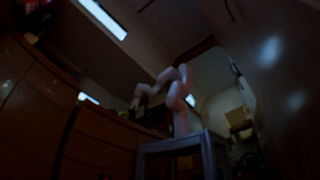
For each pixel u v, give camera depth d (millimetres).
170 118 1143
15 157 157
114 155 510
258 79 455
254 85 565
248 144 2287
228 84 2084
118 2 1195
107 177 388
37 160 242
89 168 370
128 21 1300
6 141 156
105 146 504
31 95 367
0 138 134
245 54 514
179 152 662
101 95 1510
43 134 338
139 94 989
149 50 1494
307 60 81
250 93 1063
